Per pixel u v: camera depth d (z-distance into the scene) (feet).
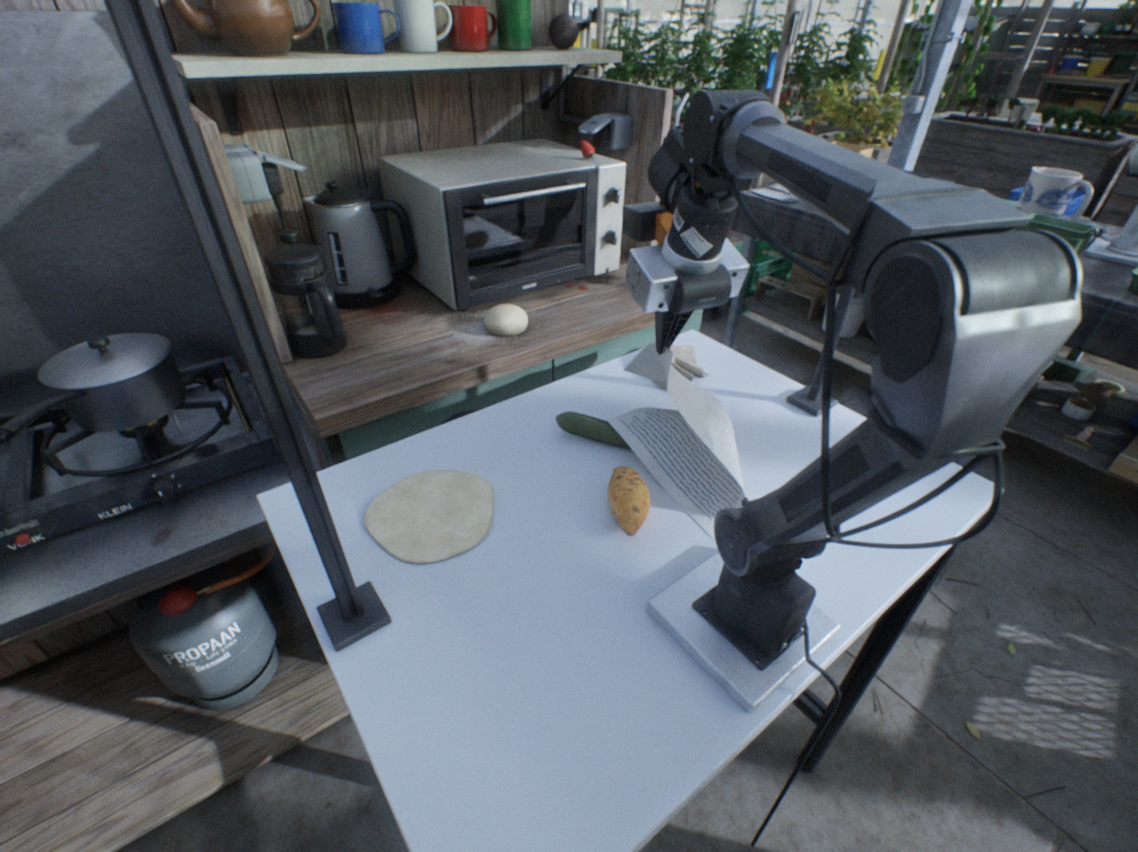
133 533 2.996
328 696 4.624
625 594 2.088
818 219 7.515
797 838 4.001
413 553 2.195
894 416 1.038
